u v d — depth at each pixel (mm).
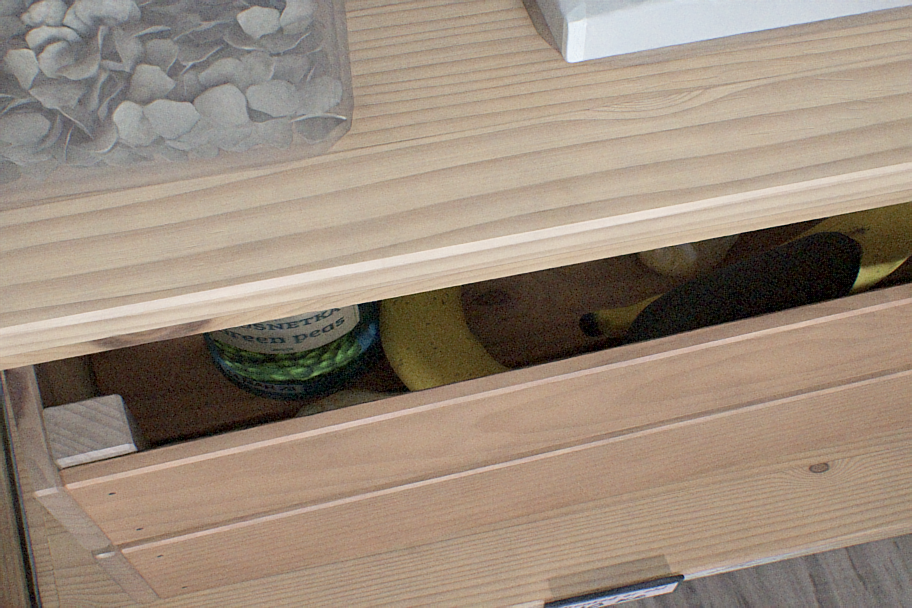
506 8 316
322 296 288
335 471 502
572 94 303
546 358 650
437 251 282
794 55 308
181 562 554
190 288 278
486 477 551
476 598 596
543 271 668
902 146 295
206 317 285
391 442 489
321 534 566
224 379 639
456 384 472
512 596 596
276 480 495
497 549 607
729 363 500
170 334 288
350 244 283
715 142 296
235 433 463
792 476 624
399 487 539
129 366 643
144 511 491
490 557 605
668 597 706
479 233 284
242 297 280
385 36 312
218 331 578
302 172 293
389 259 281
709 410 555
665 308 578
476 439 508
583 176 291
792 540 608
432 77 306
